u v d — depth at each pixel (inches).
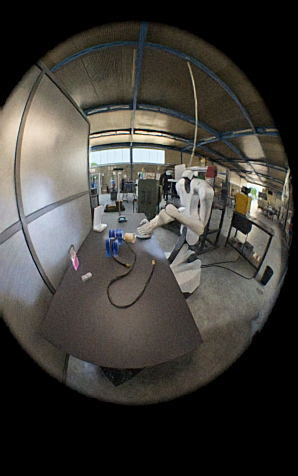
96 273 22.17
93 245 33.60
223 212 54.76
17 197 7.69
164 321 11.36
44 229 17.38
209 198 20.93
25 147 7.55
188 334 7.60
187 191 31.53
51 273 17.21
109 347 6.93
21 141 5.52
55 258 20.59
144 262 26.74
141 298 16.56
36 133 9.61
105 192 388.75
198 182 23.72
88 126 40.06
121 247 33.45
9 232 5.22
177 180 96.17
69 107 19.05
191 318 10.27
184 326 9.33
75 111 23.87
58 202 23.77
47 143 15.06
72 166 31.74
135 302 15.56
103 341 7.74
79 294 15.44
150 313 13.31
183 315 11.45
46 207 18.05
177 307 13.42
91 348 5.89
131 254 30.11
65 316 9.47
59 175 23.92
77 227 37.53
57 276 19.58
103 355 5.32
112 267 24.77
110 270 23.71
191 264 35.78
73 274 20.16
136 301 15.76
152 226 32.81
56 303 10.98
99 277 21.12
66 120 20.47
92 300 15.00
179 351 5.28
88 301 14.53
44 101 6.85
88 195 50.81
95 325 10.20
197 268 35.25
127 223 52.39
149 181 104.01
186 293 32.63
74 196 34.34
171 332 9.05
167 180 128.63
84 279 18.94
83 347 5.50
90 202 53.32
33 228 13.15
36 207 14.49
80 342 6.14
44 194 17.49
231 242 54.81
